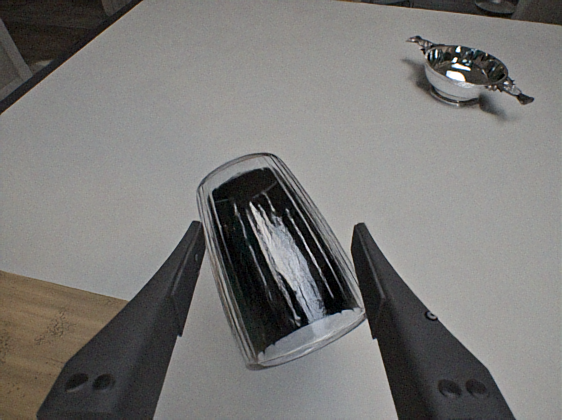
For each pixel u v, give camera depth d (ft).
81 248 1.082
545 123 1.534
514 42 2.066
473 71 1.690
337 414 0.795
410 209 1.198
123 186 1.256
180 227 1.139
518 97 1.402
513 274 1.036
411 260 1.066
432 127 1.501
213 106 1.585
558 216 1.184
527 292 0.997
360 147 1.408
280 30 2.117
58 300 0.908
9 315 0.879
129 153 1.373
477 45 2.027
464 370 0.252
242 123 1.504
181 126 1.487
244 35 2.067
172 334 0.337
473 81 1.661
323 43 2.008
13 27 7.981
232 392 0.824
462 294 0.993
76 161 1.341
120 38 2.037
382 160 1.359
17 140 1.422
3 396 0.757
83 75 1.761
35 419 0.730
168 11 2.303
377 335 0.350
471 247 1.098
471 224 1.158
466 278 1.026
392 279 0.348
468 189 1.263
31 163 1.332
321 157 1.366
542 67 1.871
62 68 1.808
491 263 1.060
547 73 1.829
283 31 2.108
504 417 0.223
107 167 1.320
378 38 2.062
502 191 1.258
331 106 1.593
